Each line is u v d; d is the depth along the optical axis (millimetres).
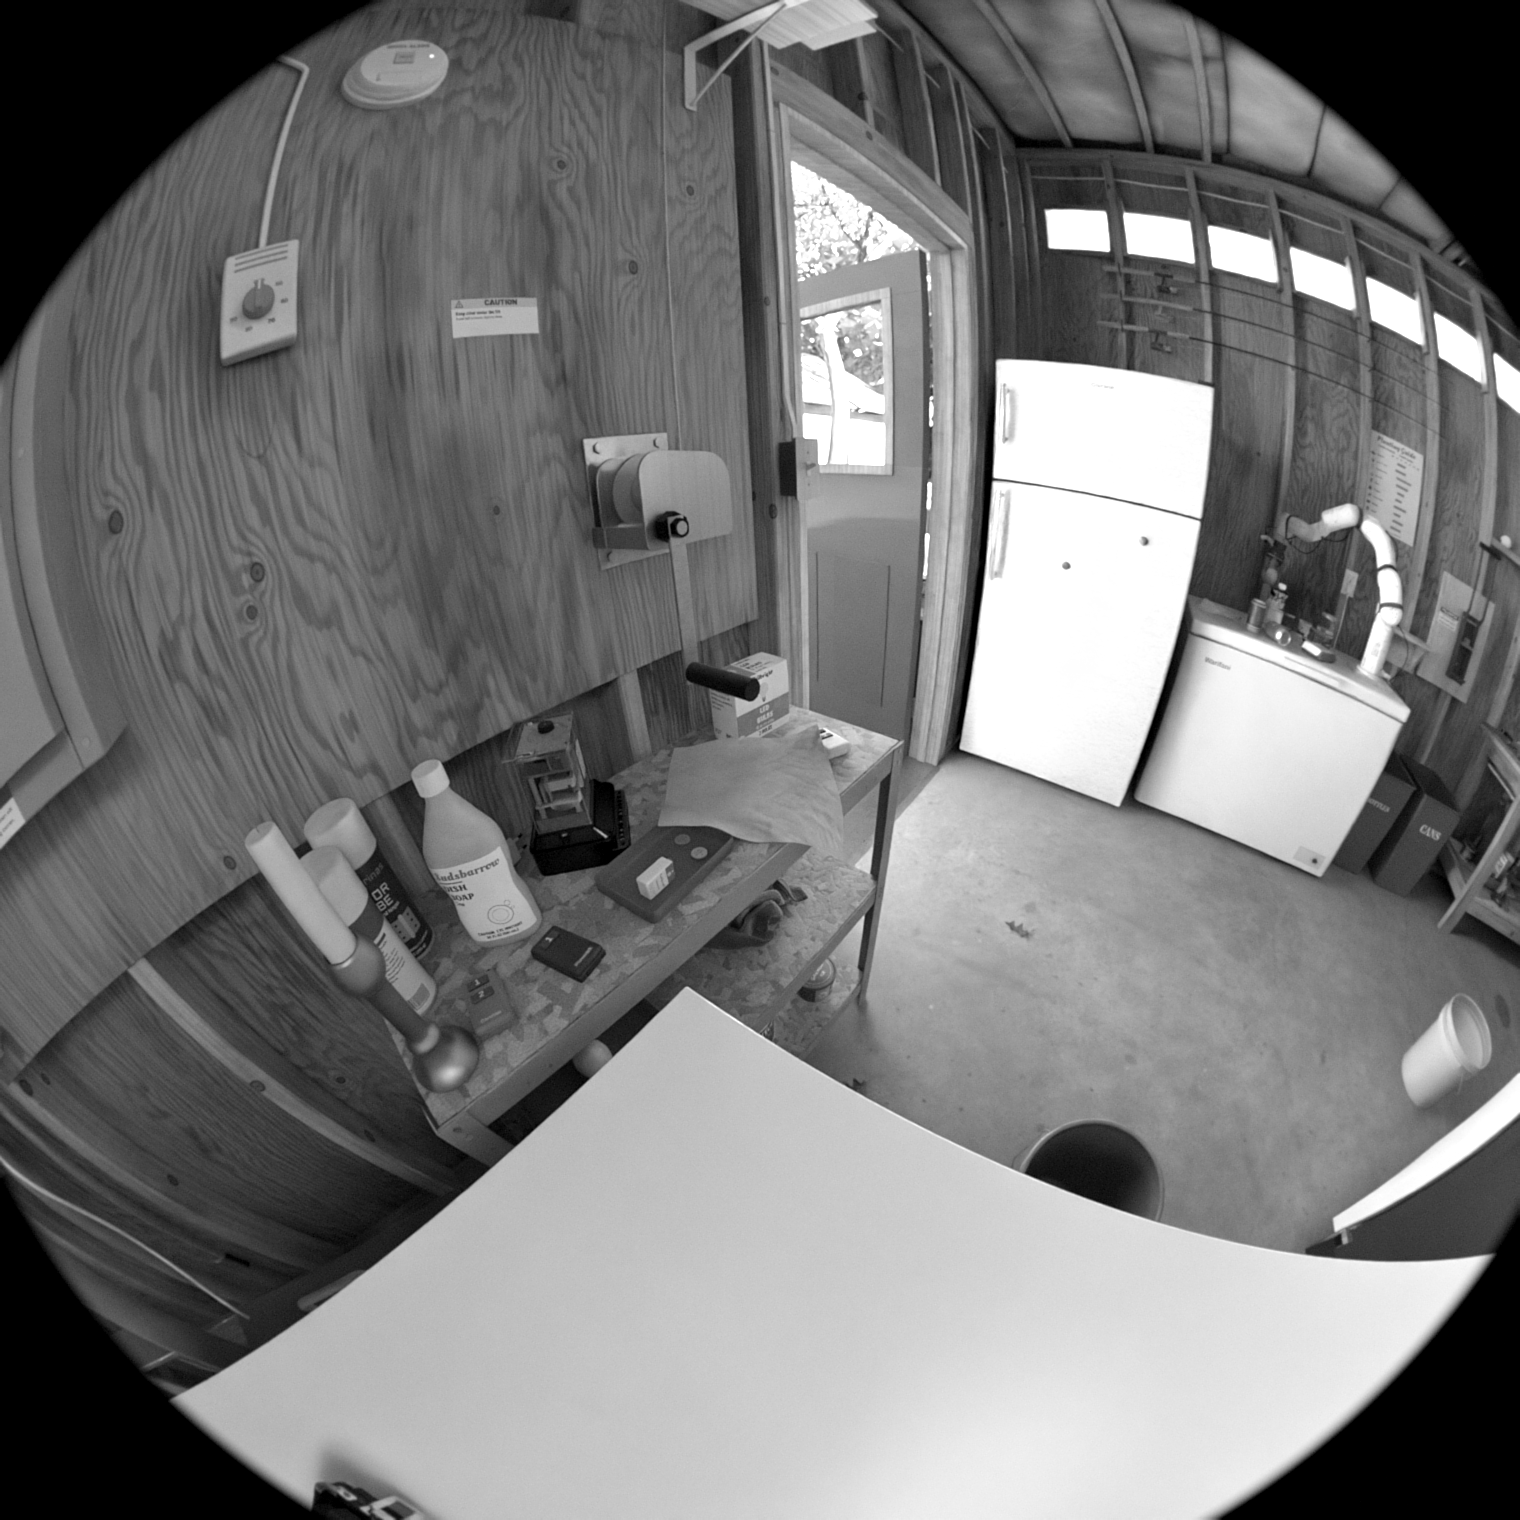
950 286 1119
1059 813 1856
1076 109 553
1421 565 841
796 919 941
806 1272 213
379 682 454
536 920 516
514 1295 184
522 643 584
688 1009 381
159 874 273
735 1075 333
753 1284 207
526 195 297
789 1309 193
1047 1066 1043
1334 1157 529
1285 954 1122
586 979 473
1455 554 676
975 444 1471
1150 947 1283
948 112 670
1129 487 1251
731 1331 180
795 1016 1123
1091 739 1762
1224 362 1170
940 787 2041
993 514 1613
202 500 229
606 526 580
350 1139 524
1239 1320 98
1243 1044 931
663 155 317
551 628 609
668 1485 82
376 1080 642
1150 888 1479
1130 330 1378
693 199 439
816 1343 172
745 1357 166
